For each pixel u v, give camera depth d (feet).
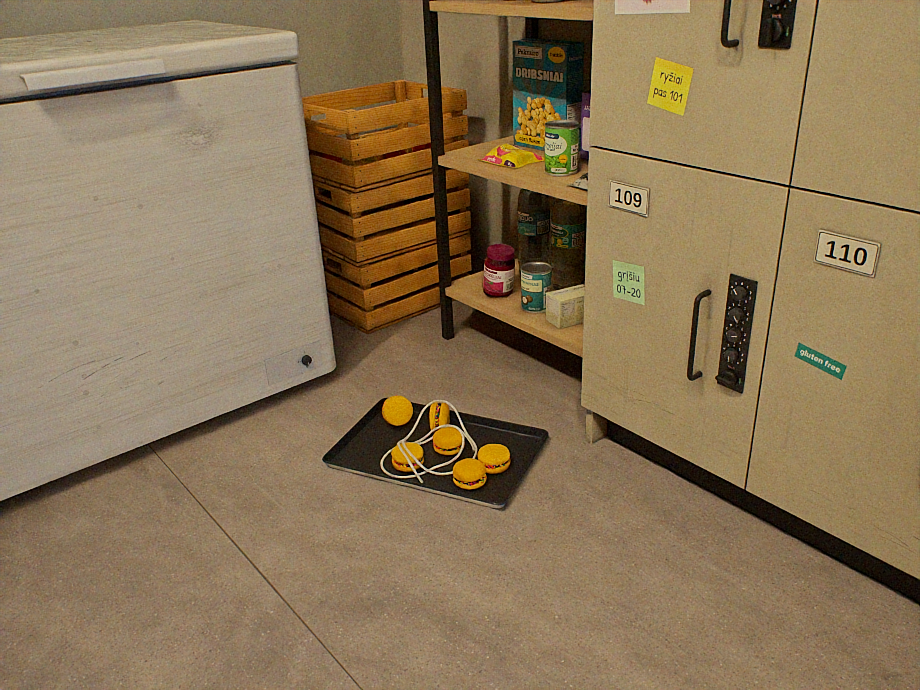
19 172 4.746
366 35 8.157
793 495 4.500
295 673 4.127
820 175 3.790
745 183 4.108
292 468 5.729
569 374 6.760
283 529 5.139
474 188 8.290
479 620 4.388
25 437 5.275
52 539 5.157
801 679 3.965
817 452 4.289
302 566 4.828
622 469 5.547
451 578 4.682
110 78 4.775
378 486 5.496
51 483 5.700
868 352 3.886
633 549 4.833
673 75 4.233
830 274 3.909
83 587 4.756
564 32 6.706
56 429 5.387
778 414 4.403
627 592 4.525
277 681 4.088
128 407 5.659
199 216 5.529
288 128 5.733
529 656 4.157
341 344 7.448
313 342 6.479
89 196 5.035
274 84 5.560
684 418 4.951
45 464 5.419
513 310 6.700
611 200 4.832
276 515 5.268
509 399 6.441
